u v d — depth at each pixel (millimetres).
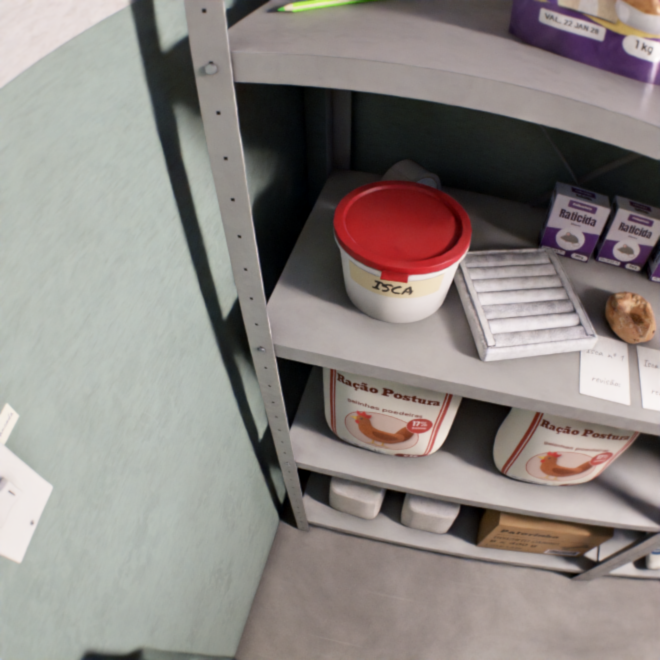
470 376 642
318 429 1039
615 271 760
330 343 675
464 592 1311
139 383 528
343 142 867
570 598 1268
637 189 786
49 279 350
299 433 1034
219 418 799
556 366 648
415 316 684
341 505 1311
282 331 687
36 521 331
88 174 364
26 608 351
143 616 609
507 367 649
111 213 411
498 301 691
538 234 808
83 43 300
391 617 1275
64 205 346
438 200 670
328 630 1254
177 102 462
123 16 331
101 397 457
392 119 840
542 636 1205
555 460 832
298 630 1254
